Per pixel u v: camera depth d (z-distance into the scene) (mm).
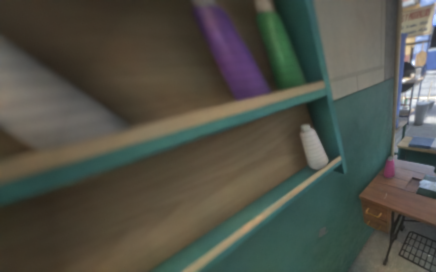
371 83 587
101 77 163
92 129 139
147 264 242
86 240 190
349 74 475
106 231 200
